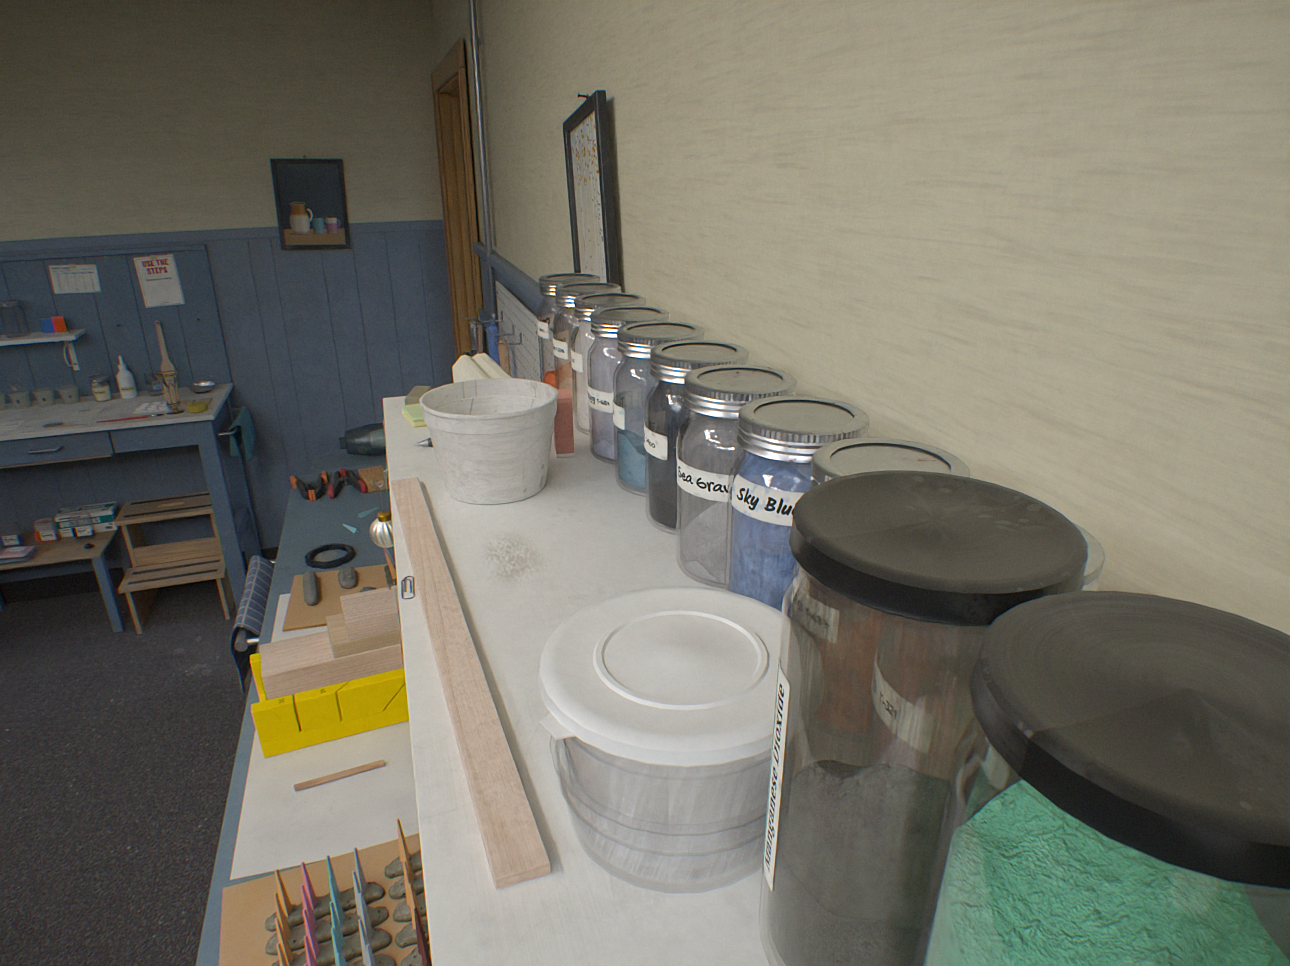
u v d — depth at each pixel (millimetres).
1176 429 341
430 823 363
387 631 1189
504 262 2026
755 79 665
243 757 1131
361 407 3647
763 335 714
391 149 3295
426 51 3201
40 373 3174
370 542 1769
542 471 710
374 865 949
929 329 493
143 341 3253
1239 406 312
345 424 3653
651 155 931
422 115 3284
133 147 3009
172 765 2533
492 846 342
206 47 2964
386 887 919
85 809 2349
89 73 2877
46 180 2957
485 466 673
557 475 758
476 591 558
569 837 355
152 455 3442
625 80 986
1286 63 276
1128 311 356
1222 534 326
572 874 336
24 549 3073
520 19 1545
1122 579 378
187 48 2946
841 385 600
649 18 880
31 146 2903
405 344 3605
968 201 445
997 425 447
